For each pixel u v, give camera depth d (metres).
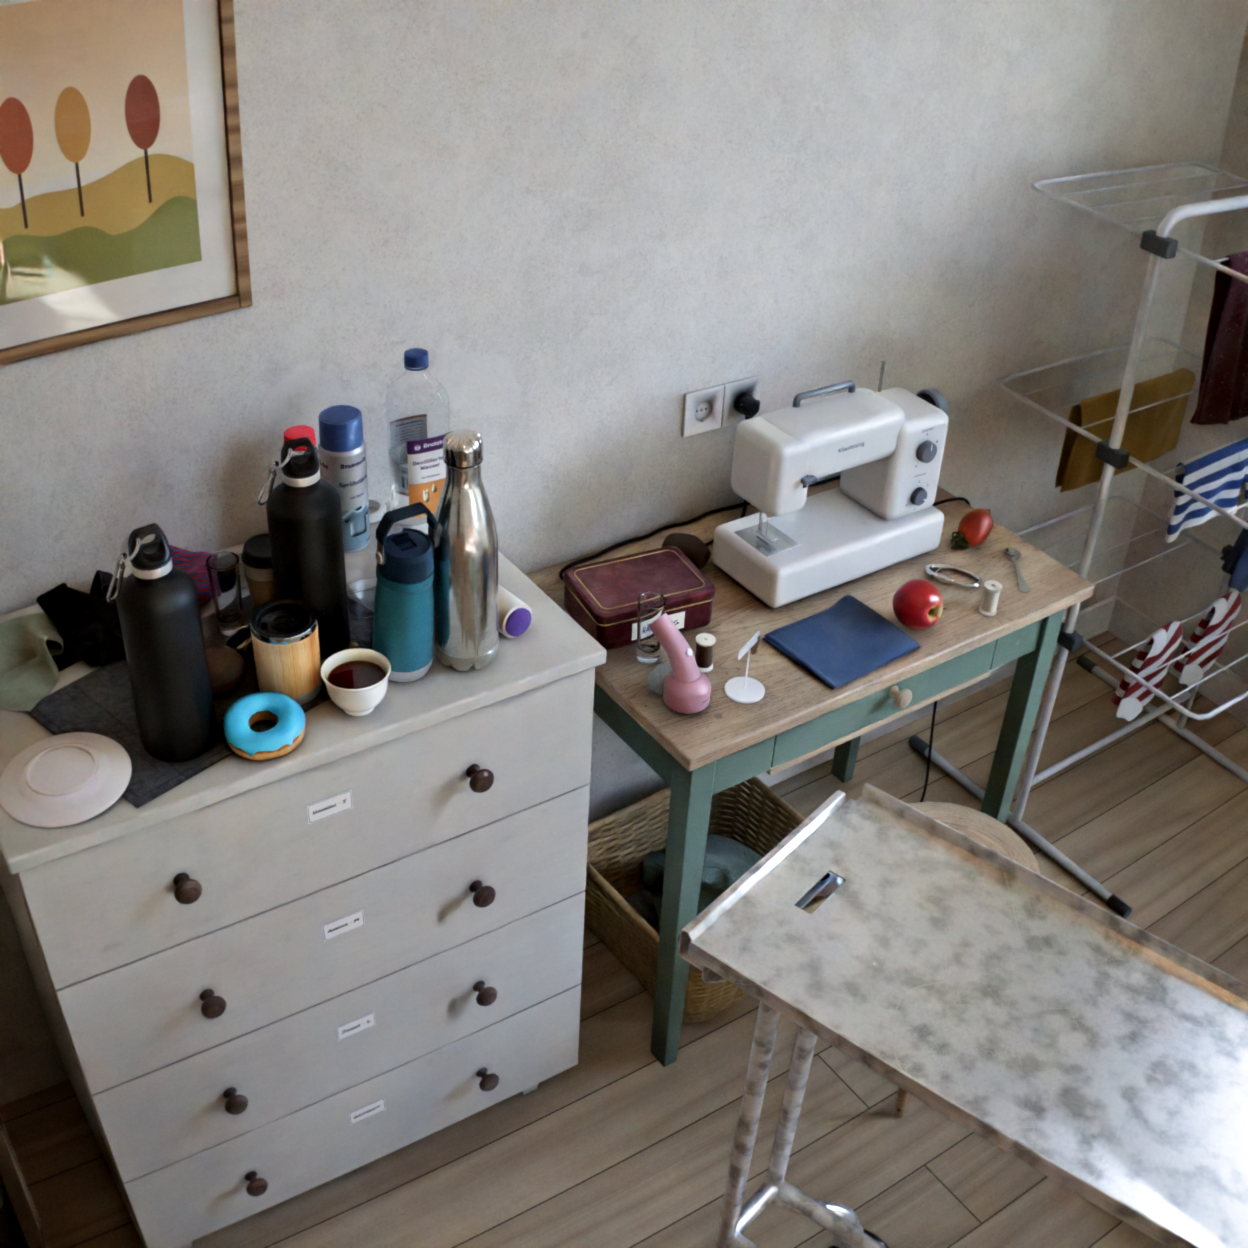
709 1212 2.160
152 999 1.671
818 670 2.115
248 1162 1.936
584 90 1.938
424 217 1.902
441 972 1.959
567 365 2.174
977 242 2.563
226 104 1.644
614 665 2.119
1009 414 2.884
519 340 2.099
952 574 2.367
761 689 2.076
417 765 1.729
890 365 2.596
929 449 2.278
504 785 1.837
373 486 2.083
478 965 1.998
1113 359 3.009
